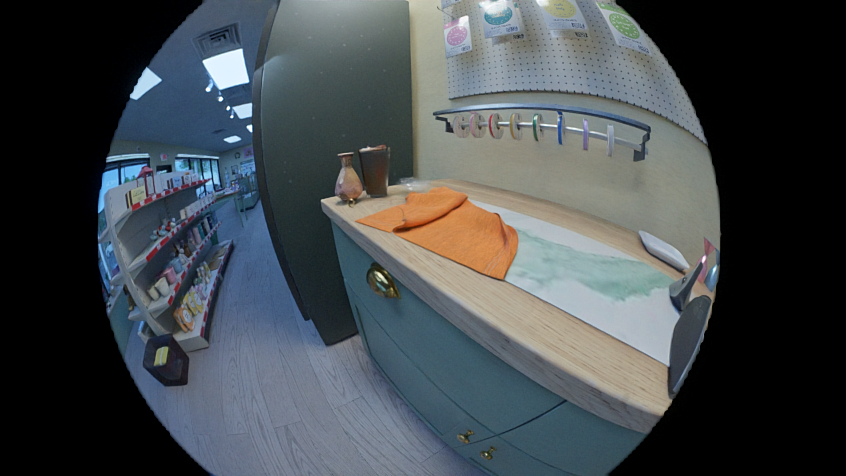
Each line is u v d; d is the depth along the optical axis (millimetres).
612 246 220
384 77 656
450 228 294
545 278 171
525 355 108
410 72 712
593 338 91
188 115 1323
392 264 240
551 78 328
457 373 229
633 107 161
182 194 1099
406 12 522
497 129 481
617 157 275
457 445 344
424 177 961
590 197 387
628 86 133
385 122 752
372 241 273
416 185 656
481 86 528
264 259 1864
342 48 492
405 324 321
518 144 532
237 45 682
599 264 178
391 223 319
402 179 914
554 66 297
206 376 474
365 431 526
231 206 5030
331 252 809
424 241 256
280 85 435
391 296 301
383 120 742
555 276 172
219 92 1378
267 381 657
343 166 432
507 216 352
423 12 522
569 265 187
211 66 694
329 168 684
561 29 158
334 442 445
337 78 550
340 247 547
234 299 1203
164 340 349
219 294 1212
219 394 424
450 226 300
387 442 481
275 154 535
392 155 835
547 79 340
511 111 503
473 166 711
